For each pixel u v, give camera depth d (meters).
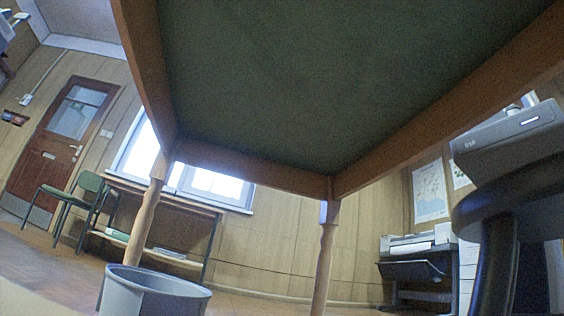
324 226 0.796
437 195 2.633
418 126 0.471
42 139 2.082
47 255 1.021
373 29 0.330
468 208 0.182
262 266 2.291
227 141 0.777
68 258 1.202
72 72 2.506
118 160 2.387
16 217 1.653
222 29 0.385
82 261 1.306
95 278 1.048
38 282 0.610
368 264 2.594
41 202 1.851
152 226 2.148
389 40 0.340
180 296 0.346
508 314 0.198
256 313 1.425
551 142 0.320
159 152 0.723
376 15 0.306
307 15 0.335
